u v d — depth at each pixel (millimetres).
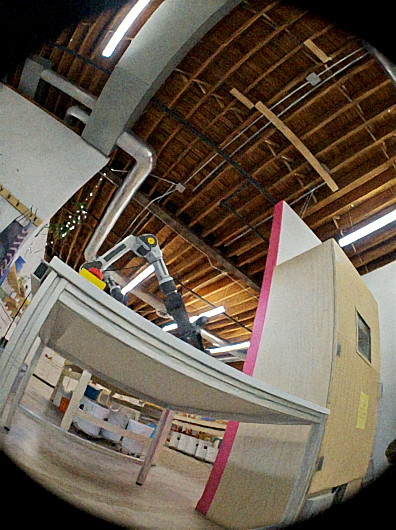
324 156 2719
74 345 969
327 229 3370
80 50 1971
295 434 911
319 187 3084
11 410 902
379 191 2735
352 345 1220
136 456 2204
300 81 2084
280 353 1363
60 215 4801
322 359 1098
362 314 1493
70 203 4832
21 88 2177
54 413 2386
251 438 1081
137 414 3755
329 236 3631
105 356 867
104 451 1149
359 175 2508
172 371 514
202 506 912
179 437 4678
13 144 2023
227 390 546
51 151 2357
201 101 2417
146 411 2887
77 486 678
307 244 2612
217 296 5558
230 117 2733
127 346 477
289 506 497
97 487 790
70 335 823
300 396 1053
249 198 3396
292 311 1504
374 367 1395
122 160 3676
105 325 442
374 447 1507
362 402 1115
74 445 1444
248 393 590
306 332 1304
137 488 1045
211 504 861
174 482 1519
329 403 898
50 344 1264
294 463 788
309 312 1379
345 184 2669
